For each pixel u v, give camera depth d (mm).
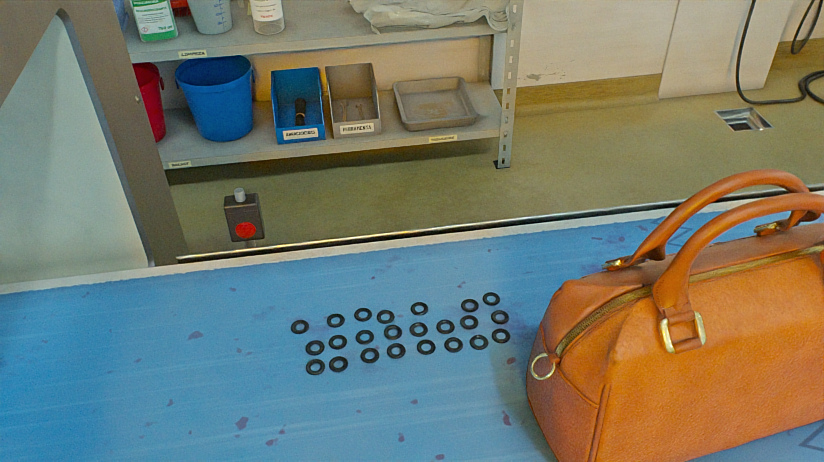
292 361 723
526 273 818
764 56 2567
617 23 2402
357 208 2137
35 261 851
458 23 1977
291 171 2294
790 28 2695
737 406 581
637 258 569
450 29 1961
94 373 717
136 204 833
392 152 2370
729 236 862
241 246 2010
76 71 714
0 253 837
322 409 677
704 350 536
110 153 777
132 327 764
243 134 2172
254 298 795
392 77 2397
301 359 725
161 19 1883
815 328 560
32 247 838
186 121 2255
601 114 2533
